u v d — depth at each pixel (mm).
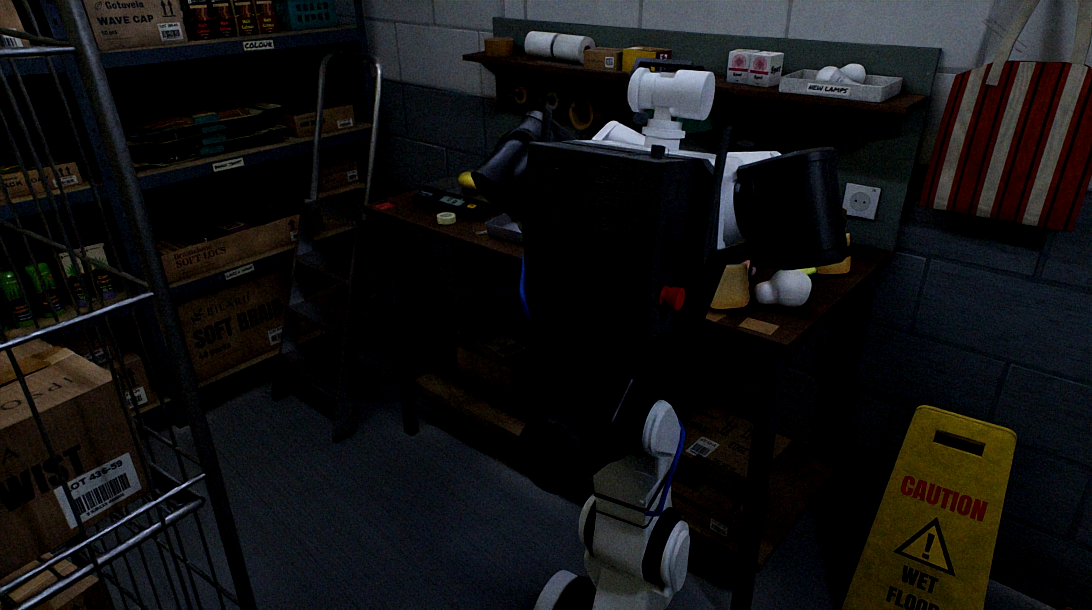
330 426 2768
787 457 2265
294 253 2765
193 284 2651
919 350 1990
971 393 1946
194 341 2753
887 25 1758
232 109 2690
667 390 2627
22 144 2590
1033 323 1792
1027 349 1822
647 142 1079
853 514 2315
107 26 2269
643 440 1128
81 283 860
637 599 1417
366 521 2321
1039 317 1780
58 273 2574
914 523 1836
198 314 2736
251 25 2621
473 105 2735
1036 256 1736
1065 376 1793
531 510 2349
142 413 2651
